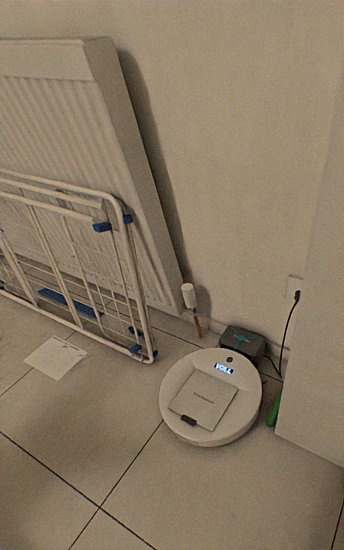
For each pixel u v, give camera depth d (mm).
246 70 411
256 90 424
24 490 728
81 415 855
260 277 726
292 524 658
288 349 908
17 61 480
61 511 694
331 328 322
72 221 793
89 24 466
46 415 860
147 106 525
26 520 685
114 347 934
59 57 438
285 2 342
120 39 461
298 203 526
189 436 716
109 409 864
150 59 462
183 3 388
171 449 780
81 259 956
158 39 435
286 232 587
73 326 997
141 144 555
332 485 707
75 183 656
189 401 773
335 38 344
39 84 499
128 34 450
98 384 923
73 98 483
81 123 515
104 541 652
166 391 801
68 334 1070
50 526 675
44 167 666
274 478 722
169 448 782
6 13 520
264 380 908
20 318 1137
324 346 354
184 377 828
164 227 701
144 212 625
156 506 693
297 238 585
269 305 795
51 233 908
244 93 434
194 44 418
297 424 604
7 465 770
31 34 528
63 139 568
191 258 804
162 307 925
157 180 647
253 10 360
